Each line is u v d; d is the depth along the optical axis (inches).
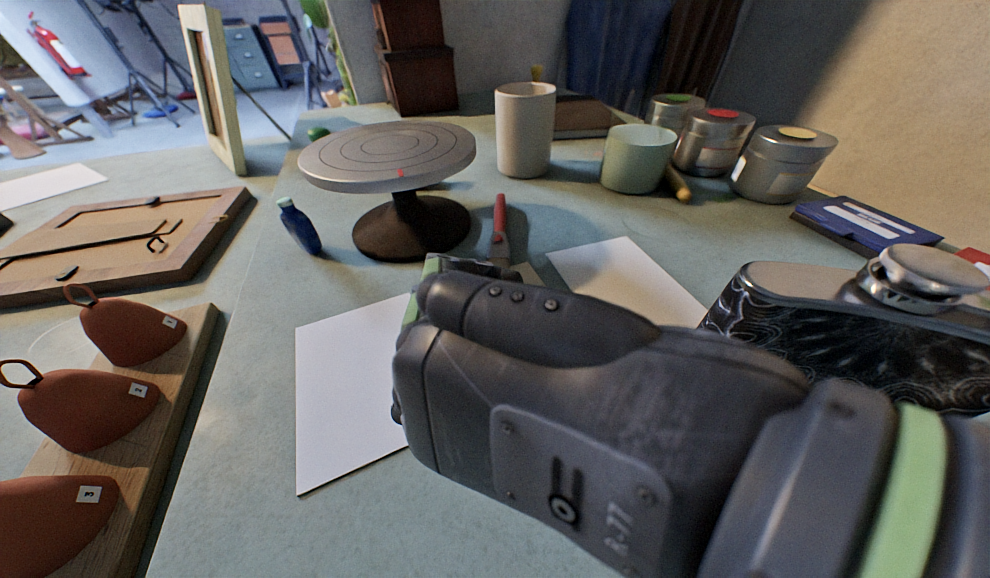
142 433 9.58
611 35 36.35
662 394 2.34
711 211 15.94
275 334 10.82
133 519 8.01
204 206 20.01
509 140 17.73
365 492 7.31
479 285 3.29
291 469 7.70
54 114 168.70
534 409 2.79
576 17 34.52
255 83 194.07
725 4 38.28
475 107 31.47
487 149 23.01
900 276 3.75
